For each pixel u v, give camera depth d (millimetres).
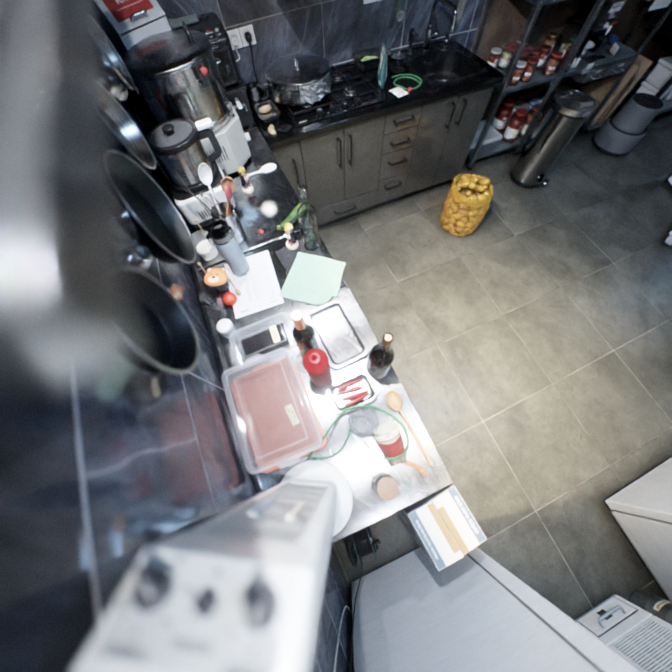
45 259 55
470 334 1953
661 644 1035
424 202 2430
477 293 2069
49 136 72
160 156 1000
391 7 1590
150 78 975
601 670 530
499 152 2509
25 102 74
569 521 1504
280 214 1294
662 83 2339
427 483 856
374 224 2359
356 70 1678
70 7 129
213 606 179
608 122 2475
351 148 1715
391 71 1704
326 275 1142
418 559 1347
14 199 57
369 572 1475
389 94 1615
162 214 727
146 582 175
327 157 1741
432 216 2365
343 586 1350
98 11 1044
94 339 61
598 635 1194
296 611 182
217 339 1037
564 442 1659
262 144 1504
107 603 271
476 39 1942
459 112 1812
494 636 724
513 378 1823
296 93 1469
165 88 1011
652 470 1510
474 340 1935
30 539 232
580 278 2080
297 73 1463
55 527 256
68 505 278
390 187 2151
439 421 1751
